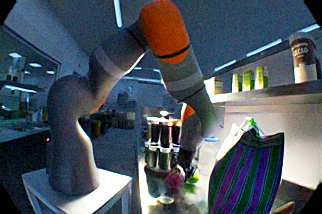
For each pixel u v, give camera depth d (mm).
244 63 830
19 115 3928
